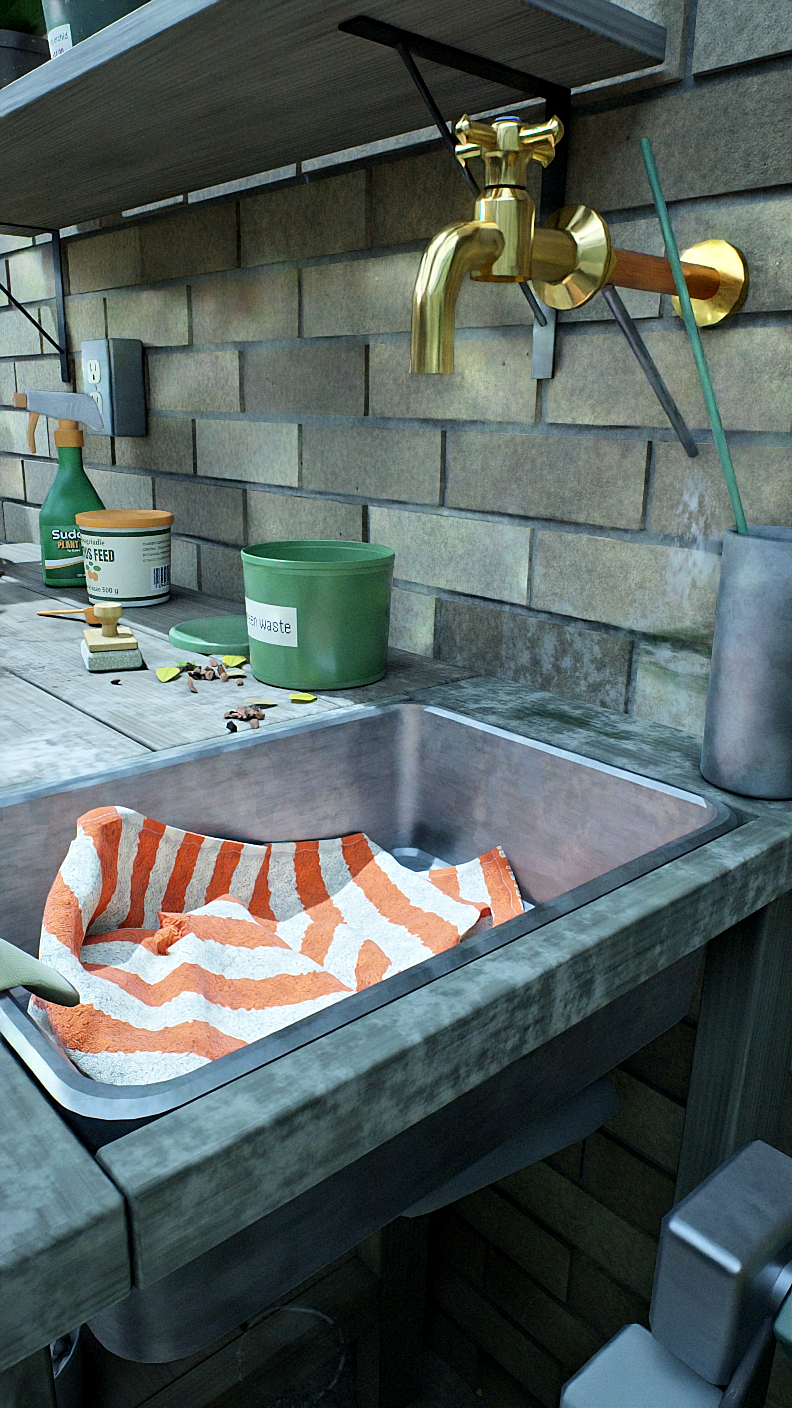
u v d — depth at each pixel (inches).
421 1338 41.78
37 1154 11.42
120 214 47.51
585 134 27.67
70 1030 17.19
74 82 27.64
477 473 33.15
